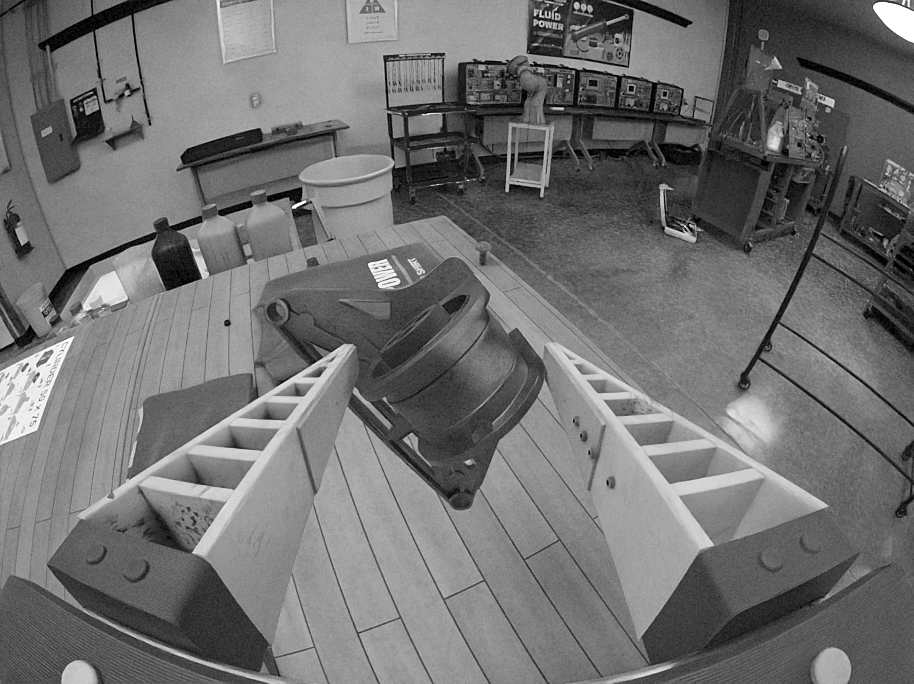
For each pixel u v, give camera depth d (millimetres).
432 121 3819
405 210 3251
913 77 1849
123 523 51
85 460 370
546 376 140
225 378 459
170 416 416
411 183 3239
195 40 2228
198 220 3269
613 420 84
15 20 909
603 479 85
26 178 1891
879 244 3264
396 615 287
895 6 962
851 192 3500
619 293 2275
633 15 3772
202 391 448
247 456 70
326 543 337
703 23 4183
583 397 99
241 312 626
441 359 119
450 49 3364
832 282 2577
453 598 300
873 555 848
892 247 2908
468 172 3621
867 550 877
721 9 4083
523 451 423
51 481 331
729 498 59
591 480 92
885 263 3192
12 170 1647
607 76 3983
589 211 3292
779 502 54
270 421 84
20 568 219
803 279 2563
